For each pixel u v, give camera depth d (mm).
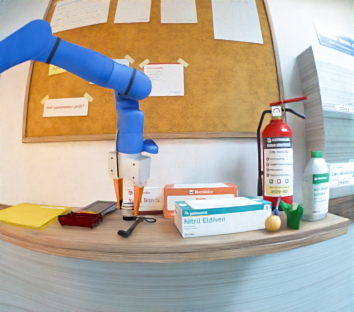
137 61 924
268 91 949
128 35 926
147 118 920
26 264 873
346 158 970
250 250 512
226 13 951
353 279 963
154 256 501
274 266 937
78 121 905
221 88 939
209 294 918
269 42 958
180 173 929
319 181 586
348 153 972
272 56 956
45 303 868
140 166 648
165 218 749
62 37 910
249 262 932
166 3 938
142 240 534
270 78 952
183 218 555
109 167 695
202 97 933
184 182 929
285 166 764
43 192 896
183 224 555
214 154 938
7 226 504
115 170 686
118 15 925
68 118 903
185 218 556
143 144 671
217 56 942
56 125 899
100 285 894
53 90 902
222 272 924
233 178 939
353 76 991
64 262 889
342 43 994
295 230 538
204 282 919
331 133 968
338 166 842
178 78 930
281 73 948
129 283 902
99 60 517
